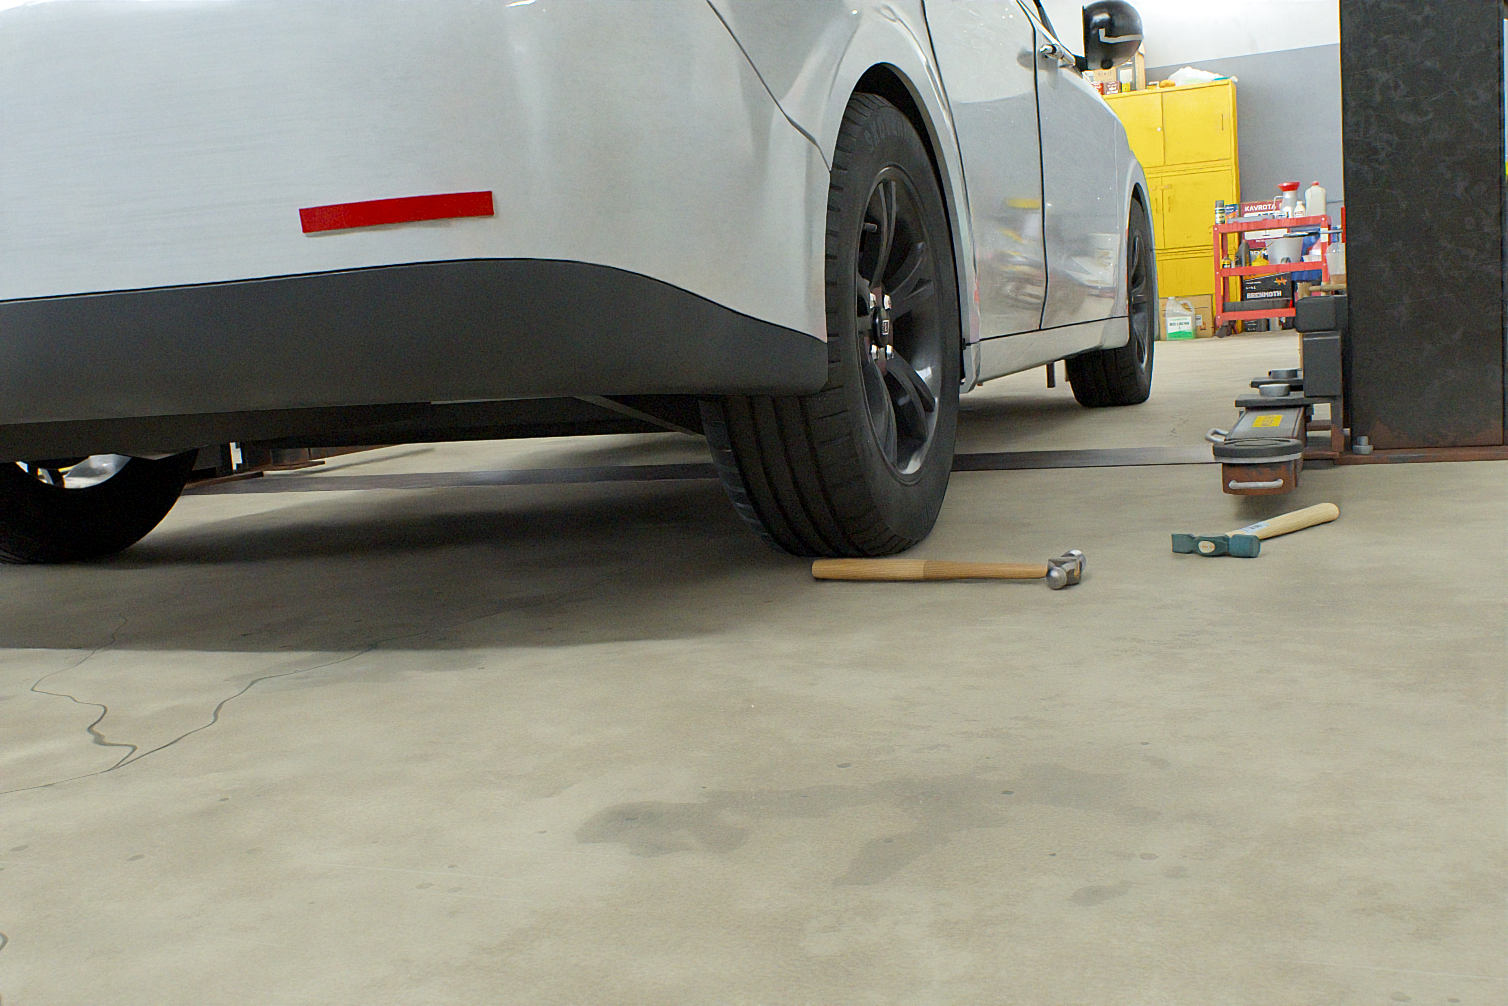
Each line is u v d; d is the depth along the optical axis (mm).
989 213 2484
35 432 1533
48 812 1100
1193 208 10453
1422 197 2551
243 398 1310
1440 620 1378
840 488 1803
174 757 1228
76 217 1263
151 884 930
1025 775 1016
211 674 1546
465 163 1232
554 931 809
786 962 748
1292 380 3001
